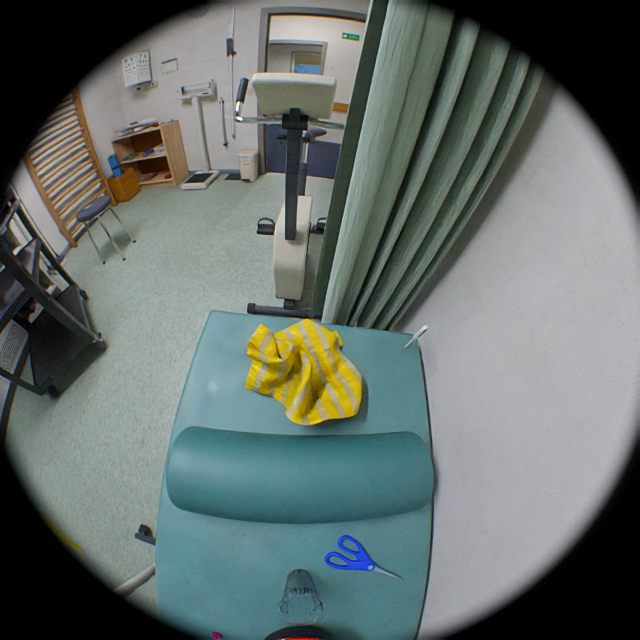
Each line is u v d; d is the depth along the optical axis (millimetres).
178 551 247
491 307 372
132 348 1053
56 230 1177
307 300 1396
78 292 1000
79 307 916
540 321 252
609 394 116
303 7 712
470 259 445
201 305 1277
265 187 2209
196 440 329
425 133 277
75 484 554
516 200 290
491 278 375
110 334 1068
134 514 598
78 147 1033
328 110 458
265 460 320
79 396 821
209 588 211
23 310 853
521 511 185
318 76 339
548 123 159
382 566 281
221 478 286
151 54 845
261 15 761
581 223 163
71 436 687
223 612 179
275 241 932
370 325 763
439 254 479
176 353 1088
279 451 340
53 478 501
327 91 373
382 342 574
